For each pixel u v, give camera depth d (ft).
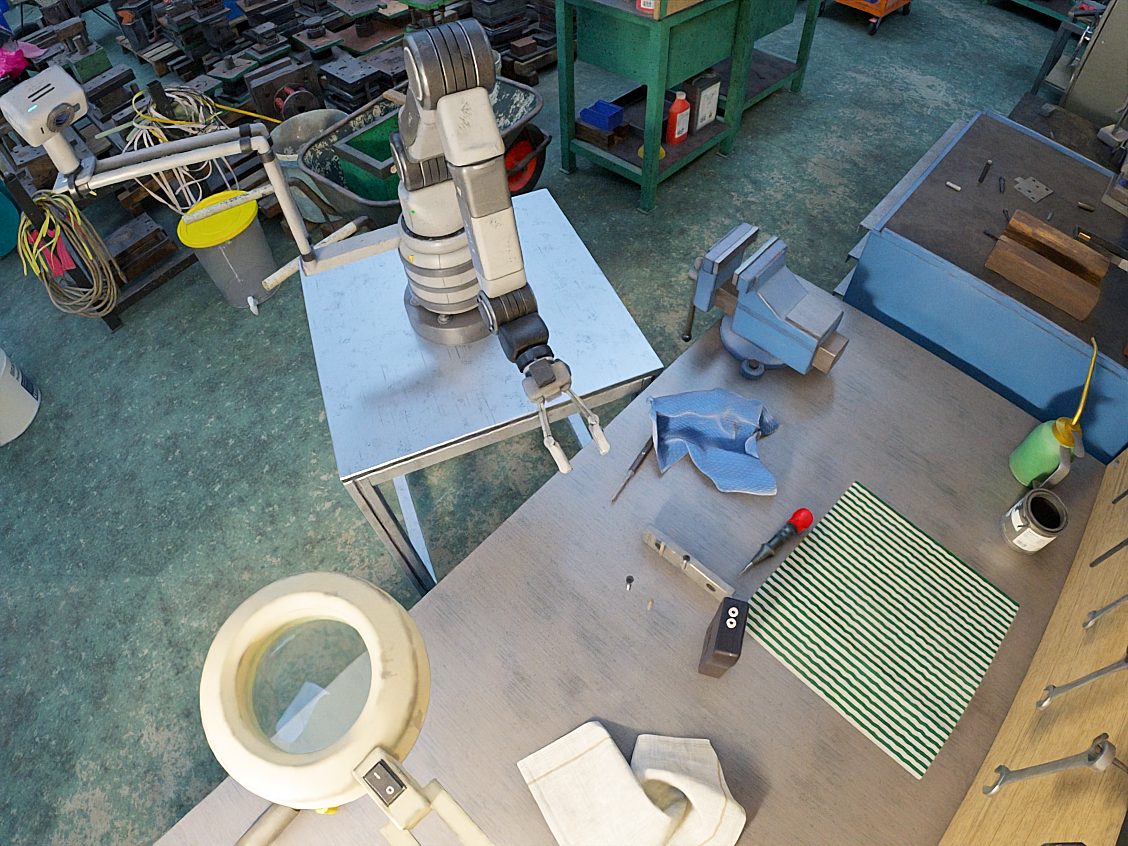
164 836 2.158
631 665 2.610
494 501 6.220
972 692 2.449
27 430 6.861
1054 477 2.769
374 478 3.399
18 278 8.689
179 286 8.268
